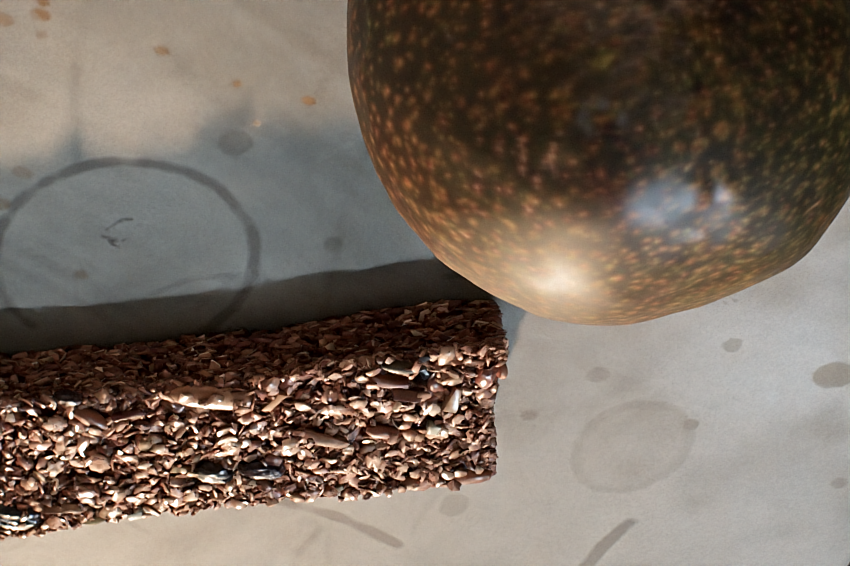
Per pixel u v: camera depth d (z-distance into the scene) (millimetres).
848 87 263
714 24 249
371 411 370
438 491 406
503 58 250
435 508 409
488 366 366
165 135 335
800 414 404
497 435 396
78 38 320
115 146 336
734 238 264
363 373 362
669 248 261
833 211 277
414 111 262
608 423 398
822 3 259
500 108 252
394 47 263
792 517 426
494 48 251
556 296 272
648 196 253
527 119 250
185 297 361
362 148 343
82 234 348
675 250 262
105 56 323
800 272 377
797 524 428
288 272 360
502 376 368
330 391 364
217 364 362
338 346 364
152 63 325
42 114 329
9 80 324
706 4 249
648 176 251
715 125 251
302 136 339
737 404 400
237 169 342
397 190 276
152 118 333
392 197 281
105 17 318
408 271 364
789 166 259
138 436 367
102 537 402
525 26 249
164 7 318
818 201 269
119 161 338
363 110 276
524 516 414
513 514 413
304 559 415
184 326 366
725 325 384
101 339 365
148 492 376
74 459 369
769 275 282
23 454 366
